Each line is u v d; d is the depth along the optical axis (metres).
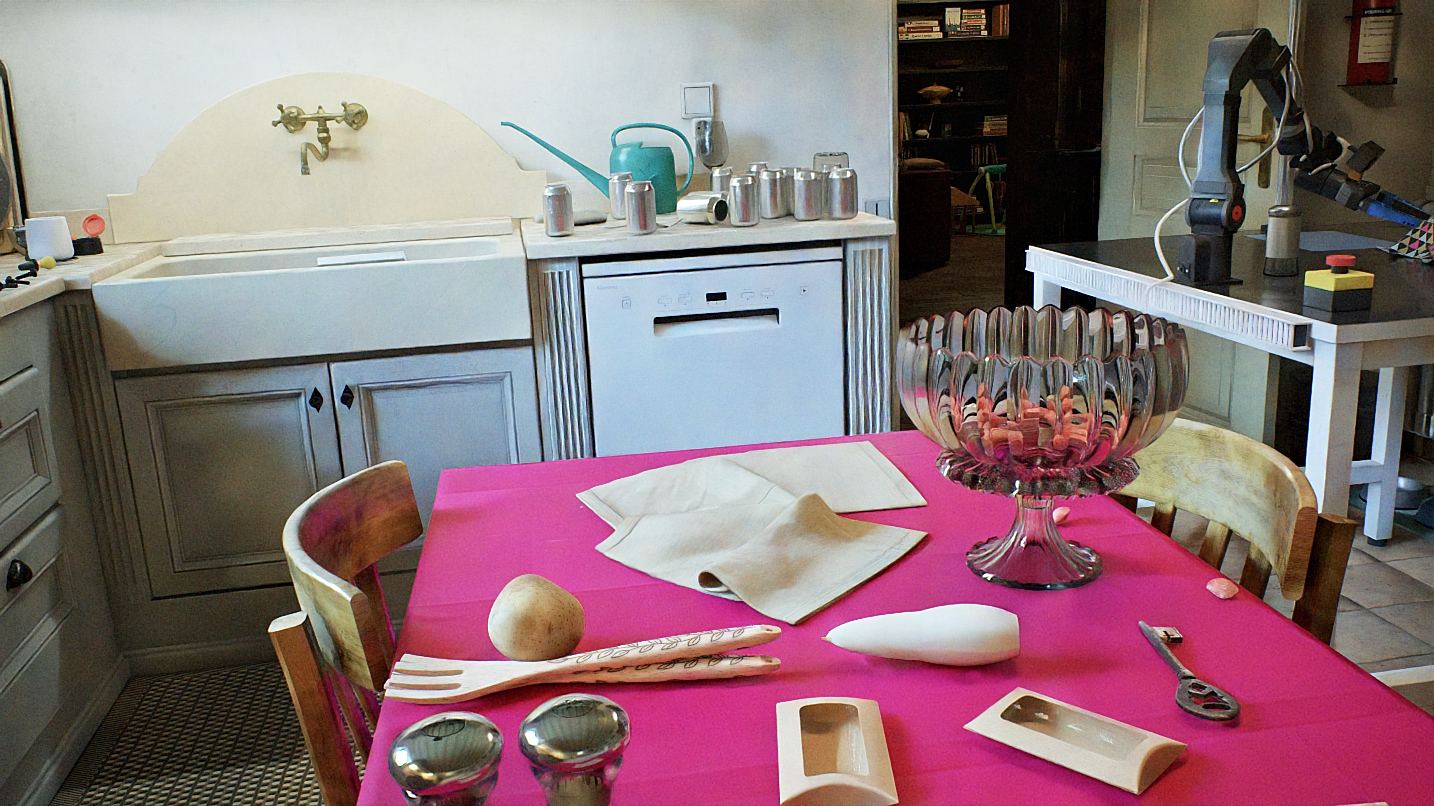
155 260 2.750
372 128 2.988
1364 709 0.814
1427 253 2.209
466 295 2.520
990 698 0.855
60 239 2.545
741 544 1.146
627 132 3.134
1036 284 2.697
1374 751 0.764
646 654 0.891
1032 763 0.771
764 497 1.223
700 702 0.869
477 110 3.052
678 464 1.424
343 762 0.994
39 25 2.826
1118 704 0.839
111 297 2.393
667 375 2.676
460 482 1.403
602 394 2.660
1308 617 1.092
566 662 0.892
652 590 1.072
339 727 0.992
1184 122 3.392
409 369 2.563
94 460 2.494
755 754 0.797
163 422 2.510
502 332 2.553
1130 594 1.015
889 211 3.313
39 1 2.814
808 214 2.711
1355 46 3.376
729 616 1.011
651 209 2.590
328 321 2.481
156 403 2.485
